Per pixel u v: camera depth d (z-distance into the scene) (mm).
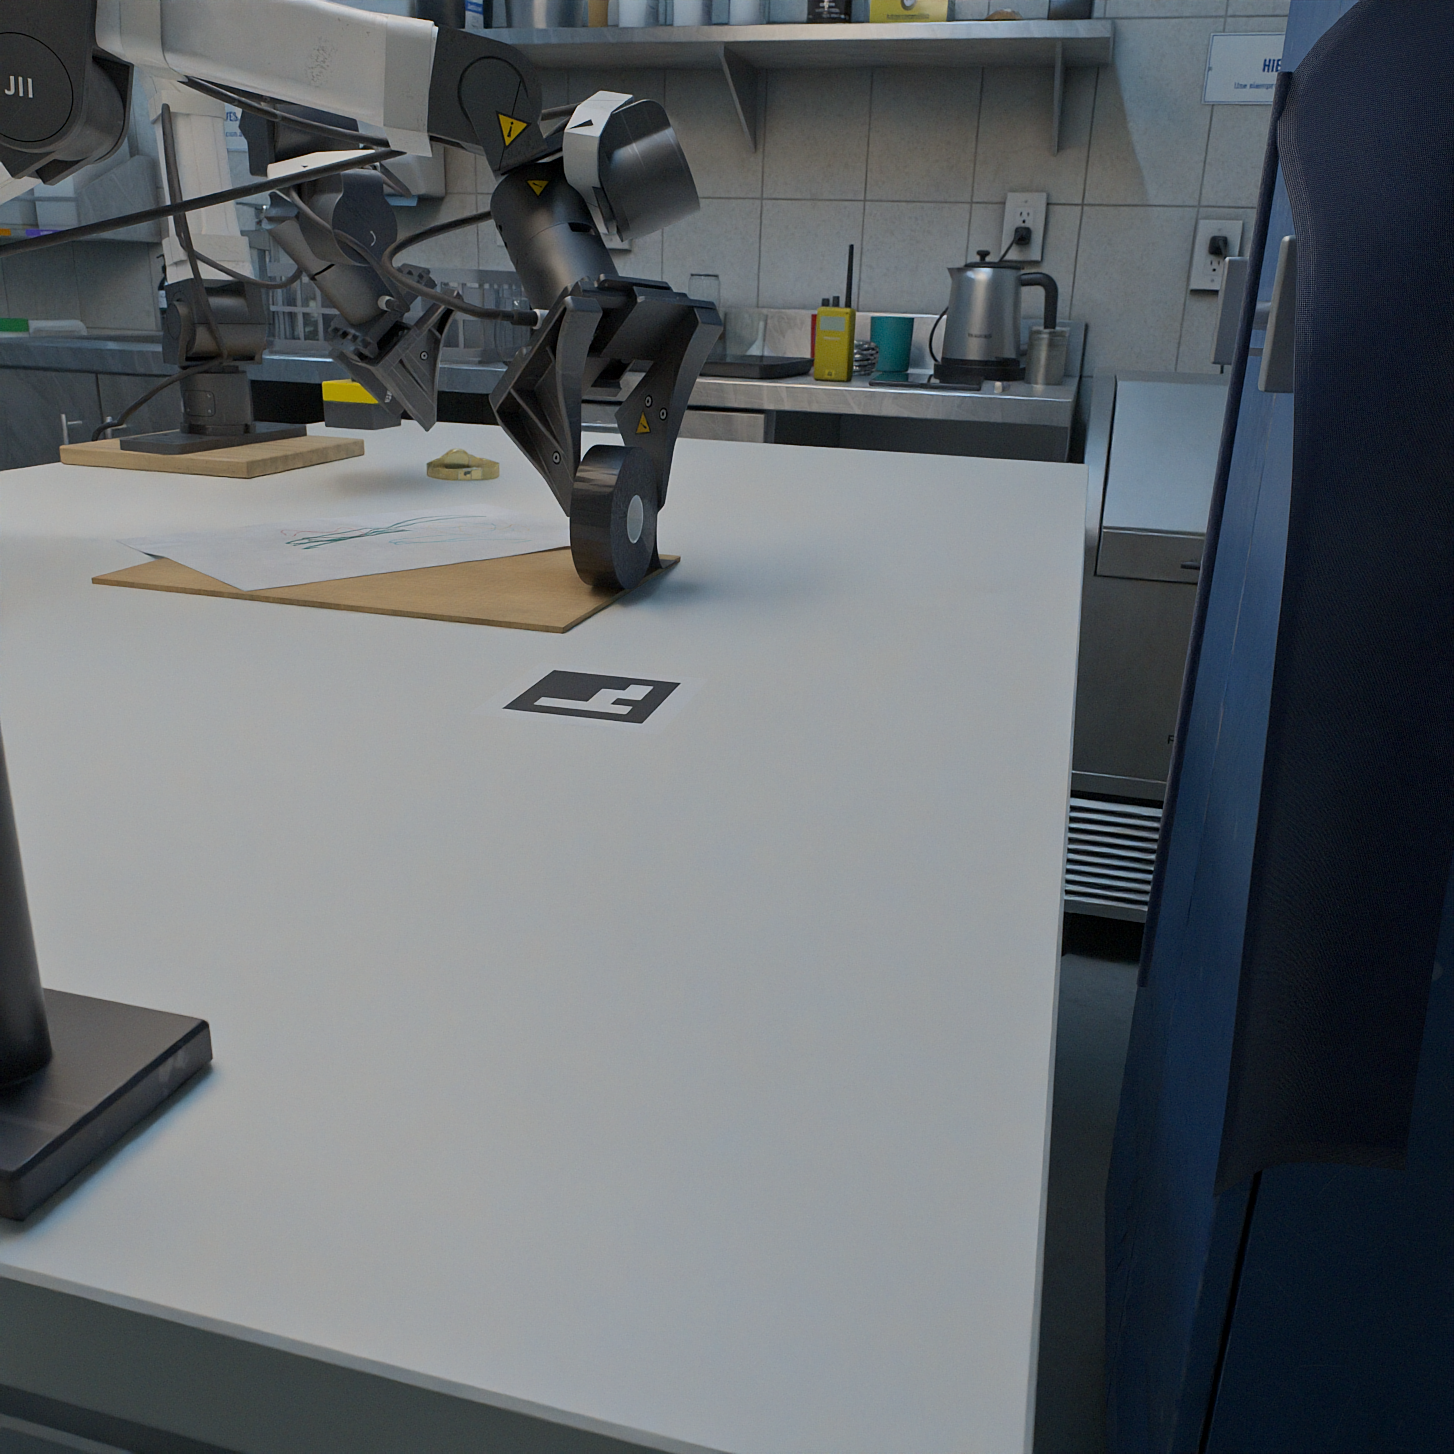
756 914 383
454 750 508
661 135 771
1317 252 517
